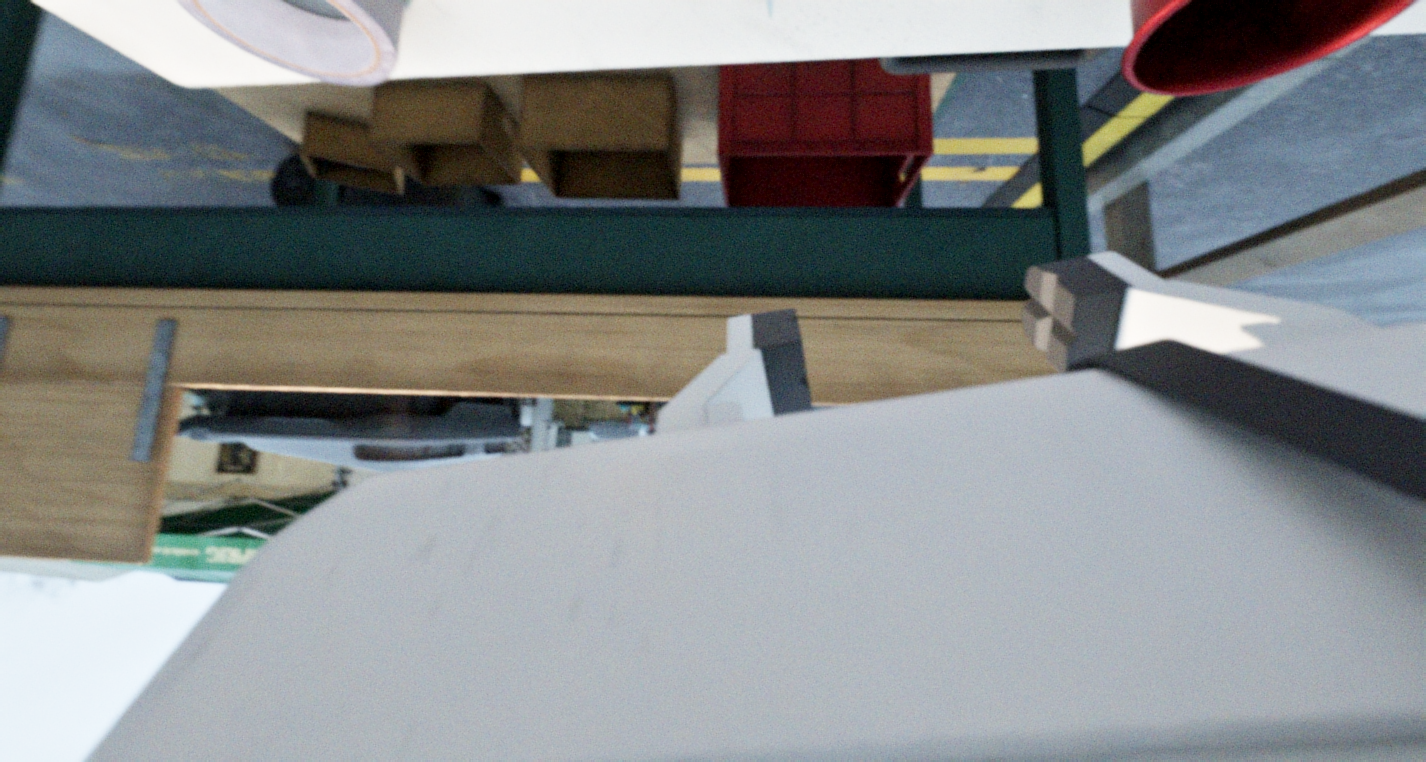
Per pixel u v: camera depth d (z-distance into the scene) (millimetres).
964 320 653
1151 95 1440
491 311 699
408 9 314
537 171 1194
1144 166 1712
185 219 793
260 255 774
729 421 80
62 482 702
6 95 871
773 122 989
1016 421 57
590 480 64
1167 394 56
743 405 96
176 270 780
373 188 1441
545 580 53
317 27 319
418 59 358
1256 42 234
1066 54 363
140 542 681
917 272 700
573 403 8625
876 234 712
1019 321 647
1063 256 684
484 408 2068
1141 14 217
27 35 895
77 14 327
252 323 719
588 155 1332
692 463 62
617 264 732
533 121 1090
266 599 58
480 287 741
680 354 670
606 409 8627
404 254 757
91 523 690
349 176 1419
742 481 58
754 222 727
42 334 740
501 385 680
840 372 651
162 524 5205
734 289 714
